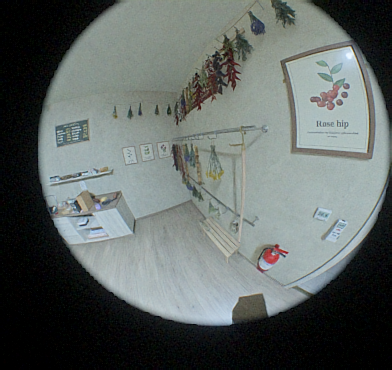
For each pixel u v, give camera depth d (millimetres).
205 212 1686
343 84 124
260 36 328
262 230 598
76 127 661
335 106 185
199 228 1510
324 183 263
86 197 647
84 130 796
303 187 358
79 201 495
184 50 793
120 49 421
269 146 518
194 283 483
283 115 412
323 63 157
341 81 126
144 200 1663
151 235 1193
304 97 293
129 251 708
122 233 910
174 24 401
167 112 1829
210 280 535
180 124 1990
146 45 543
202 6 261
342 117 170
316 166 301
